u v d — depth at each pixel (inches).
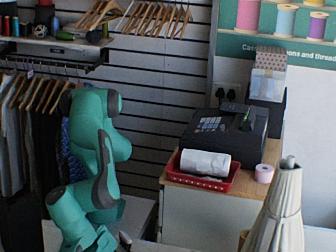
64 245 55.50
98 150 58.88
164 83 113.93
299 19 95.90
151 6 98.01
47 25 110.11
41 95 110.54
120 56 113.98
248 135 81.30
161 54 111.94
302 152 107.01
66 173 114.03
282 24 97.15
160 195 81.84
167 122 117.70
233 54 102.14
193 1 104.73
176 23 93.37
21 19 116.47
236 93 103.96
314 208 111.67
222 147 83.24
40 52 118.73
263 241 58.66
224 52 102.45
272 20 97.34
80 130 60.86
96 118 62.37
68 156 106.60
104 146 59.20
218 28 100.75
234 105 91.95
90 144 59.98
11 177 112.68
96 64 110.19
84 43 106.18
